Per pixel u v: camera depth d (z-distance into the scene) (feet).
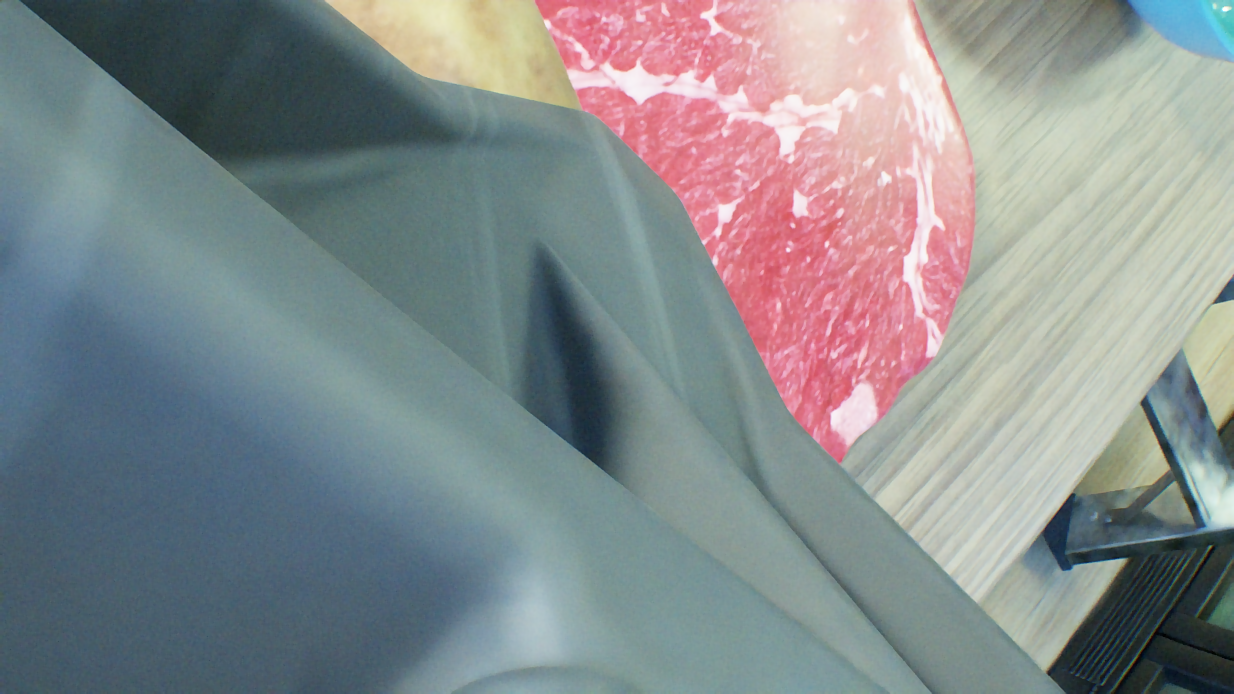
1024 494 1.495
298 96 0.192
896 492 1.384
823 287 1.222
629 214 0.331
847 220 1.227
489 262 0.250
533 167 0.297
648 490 0.211
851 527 0.276
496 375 0.227
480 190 0.266
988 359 1.440
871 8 1.229
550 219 0.287
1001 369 1.452
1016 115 1.429
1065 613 6.928
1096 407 1.552
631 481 0.215
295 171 0.209
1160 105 1.571
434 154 0.255
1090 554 6.427
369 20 0.355
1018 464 1.484
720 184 1.150
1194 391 5.795
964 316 1.413
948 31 1.363
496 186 0.274
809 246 1.209
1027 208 1.452
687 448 0.209
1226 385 7.580
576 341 0.243
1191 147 1.614
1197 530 6.001
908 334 1.290
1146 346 1.596
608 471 0.221
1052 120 1.462
